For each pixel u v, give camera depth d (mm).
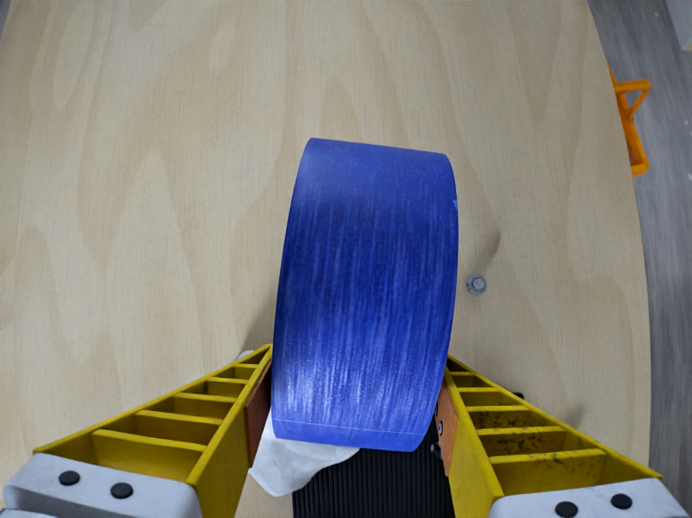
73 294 413
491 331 405
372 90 438
